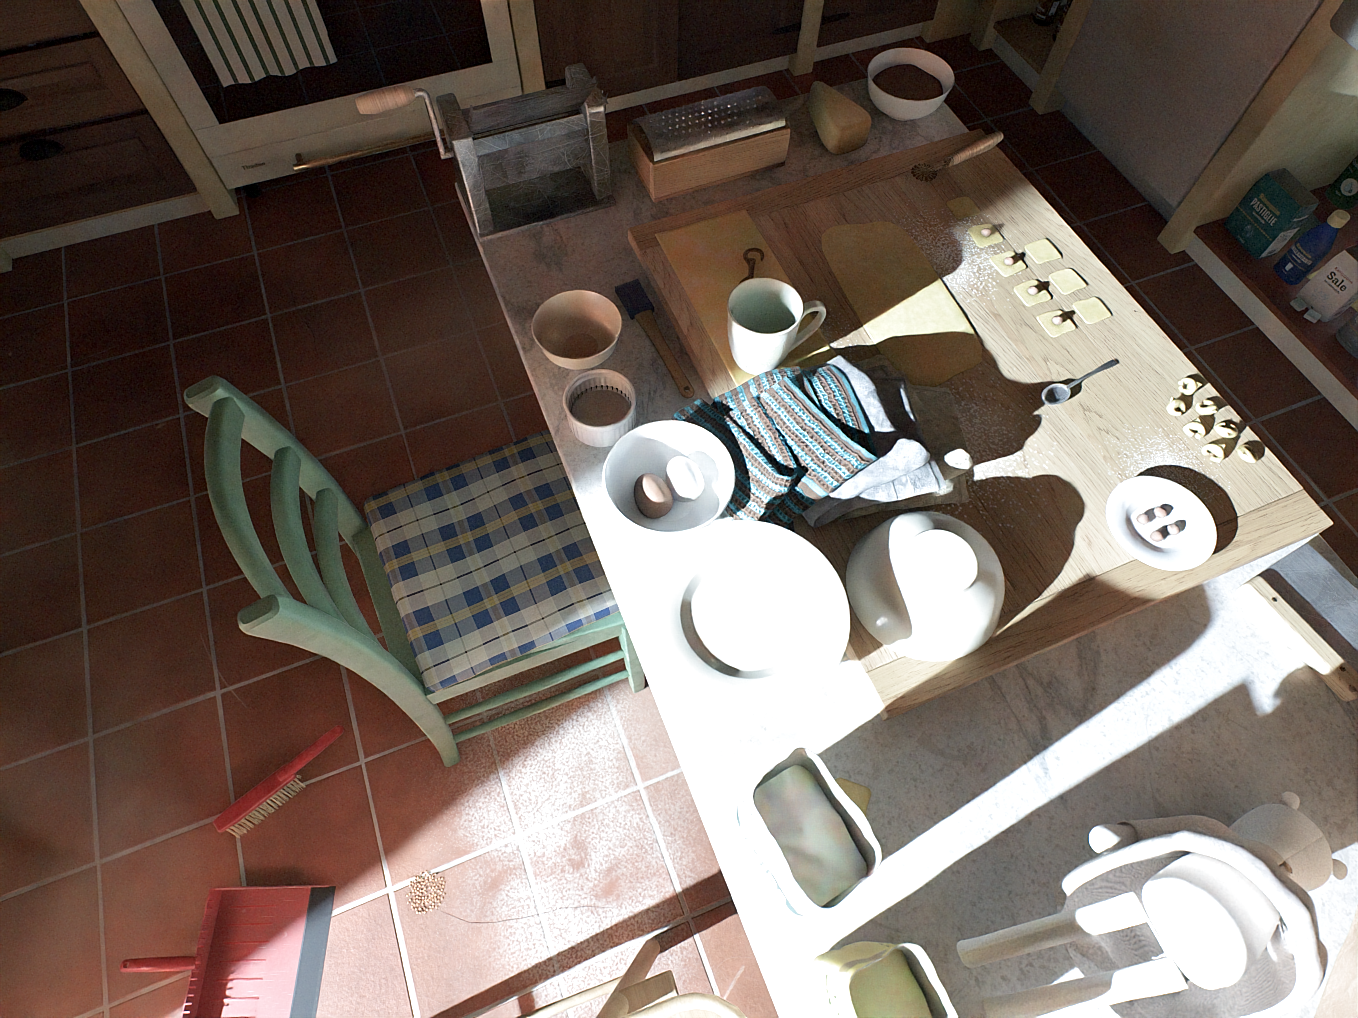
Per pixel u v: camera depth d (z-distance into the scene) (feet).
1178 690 2.799
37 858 5.086
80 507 6.279
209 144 7.126
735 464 3.043
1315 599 2.930
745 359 3.191
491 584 4.266
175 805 5.245
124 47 6.310
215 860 5.091
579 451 3.241
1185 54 6.894
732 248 3.672
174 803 5.250
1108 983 2.032
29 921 4.919
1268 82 6.340
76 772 5.336
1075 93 8.104
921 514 2.859
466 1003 4.739
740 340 3.103
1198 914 1.889
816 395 3.043
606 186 3.837
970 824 2.584
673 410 3.341
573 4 7.355
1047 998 2.142
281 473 3.634
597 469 3.202
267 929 4.900
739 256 3.649
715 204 3.812
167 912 4.949
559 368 3.439
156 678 5.642
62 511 6.261
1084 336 3.450
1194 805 2.619
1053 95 8.472
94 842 5.139
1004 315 3.502
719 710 2.750
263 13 6.234
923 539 2.742
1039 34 8.800
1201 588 2.983
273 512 3.515
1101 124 7.933
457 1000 4.745
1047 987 2.163
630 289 3.611
